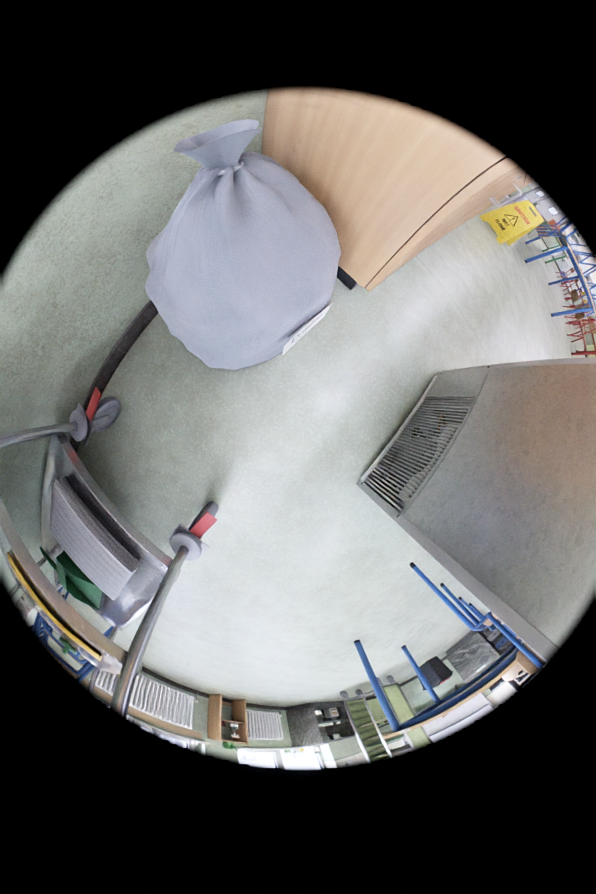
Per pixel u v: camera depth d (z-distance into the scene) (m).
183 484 0.562
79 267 0.141
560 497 0.112
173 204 0.204
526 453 0.207
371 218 0.268
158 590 0.247
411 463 0.492
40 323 0.125
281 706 0.976
